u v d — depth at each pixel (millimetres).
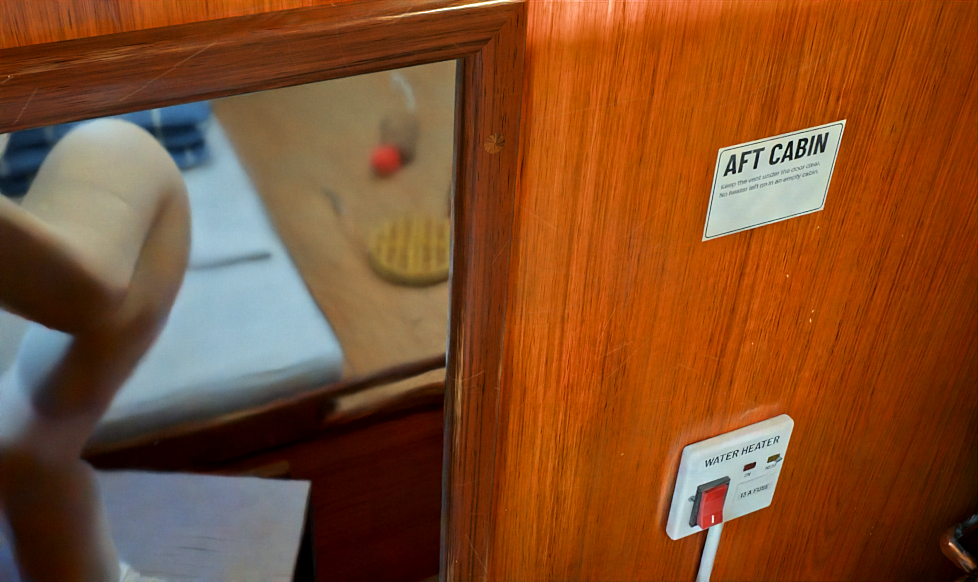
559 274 590
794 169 622
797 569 906
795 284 685
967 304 785
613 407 676
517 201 548
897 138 647
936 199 698
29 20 399
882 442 846
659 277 626
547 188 552
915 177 676
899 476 890
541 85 514
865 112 622
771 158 609
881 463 864
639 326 643
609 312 625
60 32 406
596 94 531
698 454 726
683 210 603
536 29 495
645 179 578
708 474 743
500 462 660
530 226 561
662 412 701
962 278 763
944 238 726
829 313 718
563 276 592
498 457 656
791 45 568
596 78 526
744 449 744
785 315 699
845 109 613
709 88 560
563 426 666
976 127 673
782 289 682
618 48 521
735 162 598
